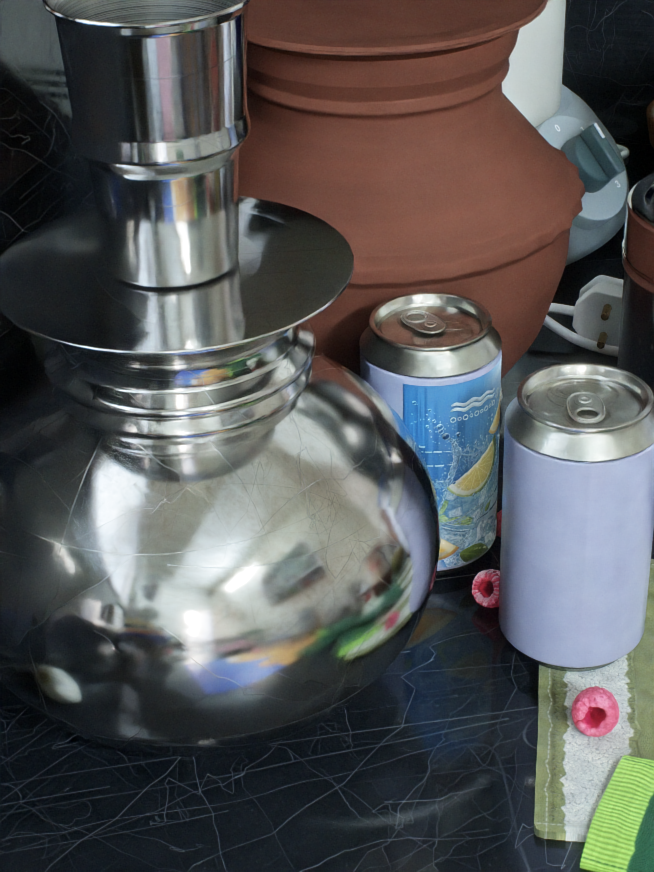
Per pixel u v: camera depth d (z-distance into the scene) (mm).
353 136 801
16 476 641
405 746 707
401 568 649
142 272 615
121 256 616
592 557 697
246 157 830
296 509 622
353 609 631
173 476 618
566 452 675
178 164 584
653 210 825
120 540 612
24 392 687
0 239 792
